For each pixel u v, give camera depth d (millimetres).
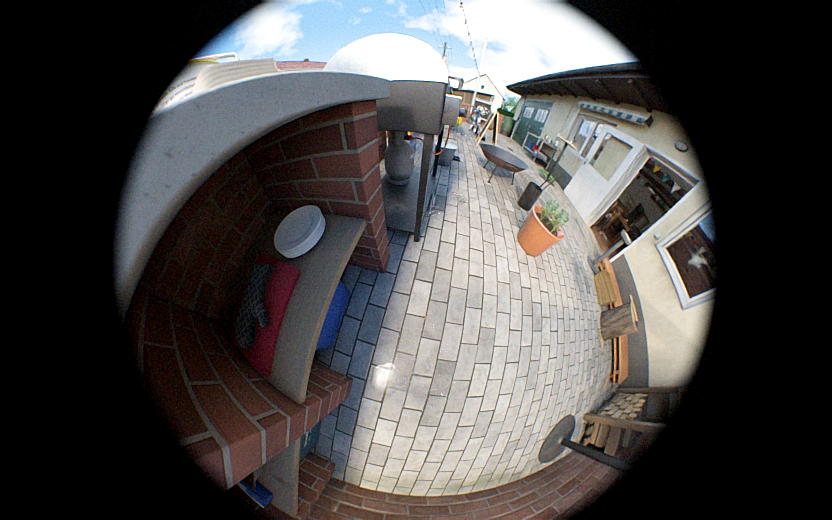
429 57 134
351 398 490
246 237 366
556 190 1963
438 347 666
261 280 293
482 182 1465
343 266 399
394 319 726
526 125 3159
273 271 324
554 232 801
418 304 774
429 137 404
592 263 1017
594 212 1290
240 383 95
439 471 229
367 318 717
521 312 764
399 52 122
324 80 63
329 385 375
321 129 206
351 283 804
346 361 592
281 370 215
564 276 921
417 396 528
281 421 90
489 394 522
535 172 2208
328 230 441
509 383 543
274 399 137
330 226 450
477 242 1005
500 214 1196
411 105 298
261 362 198
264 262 350
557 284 874
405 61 152
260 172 301
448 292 817
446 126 3377
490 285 848
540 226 767
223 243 246
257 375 169
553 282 884
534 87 1371
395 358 628
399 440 374
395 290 804
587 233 1399
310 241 371
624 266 654
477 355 643
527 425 350
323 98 85
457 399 520
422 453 323
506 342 674
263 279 297
